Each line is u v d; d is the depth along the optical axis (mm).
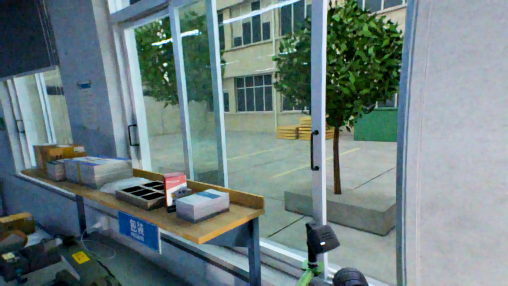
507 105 615
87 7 1725
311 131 984
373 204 3951
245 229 958
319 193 1000
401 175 814
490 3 613
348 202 4048
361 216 3895
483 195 659
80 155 1718
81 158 1511
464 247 696
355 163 7974
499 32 610
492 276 677
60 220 2686
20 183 3224
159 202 1032
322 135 962
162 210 1006
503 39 608
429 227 732
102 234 2138
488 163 645
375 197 4223
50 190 2695
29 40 2351
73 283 1410
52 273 1579
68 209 2519
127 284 1493
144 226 969
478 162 655
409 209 753
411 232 760
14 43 2574
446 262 724
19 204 3484
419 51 690
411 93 711
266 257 1201
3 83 3243
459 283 716
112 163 1356
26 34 2363
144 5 1488
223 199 947
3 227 2356
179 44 1391
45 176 1643
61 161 1571
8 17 2537
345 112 3760
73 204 2351
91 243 1967
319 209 1010
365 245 3543
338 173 4373
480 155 651
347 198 4211
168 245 1524
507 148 625
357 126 12245
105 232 2099
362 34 3238
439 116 683
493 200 651
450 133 676
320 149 971
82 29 1816
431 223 728
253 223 965
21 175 3176
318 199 1006
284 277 1111
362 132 12149
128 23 1685
